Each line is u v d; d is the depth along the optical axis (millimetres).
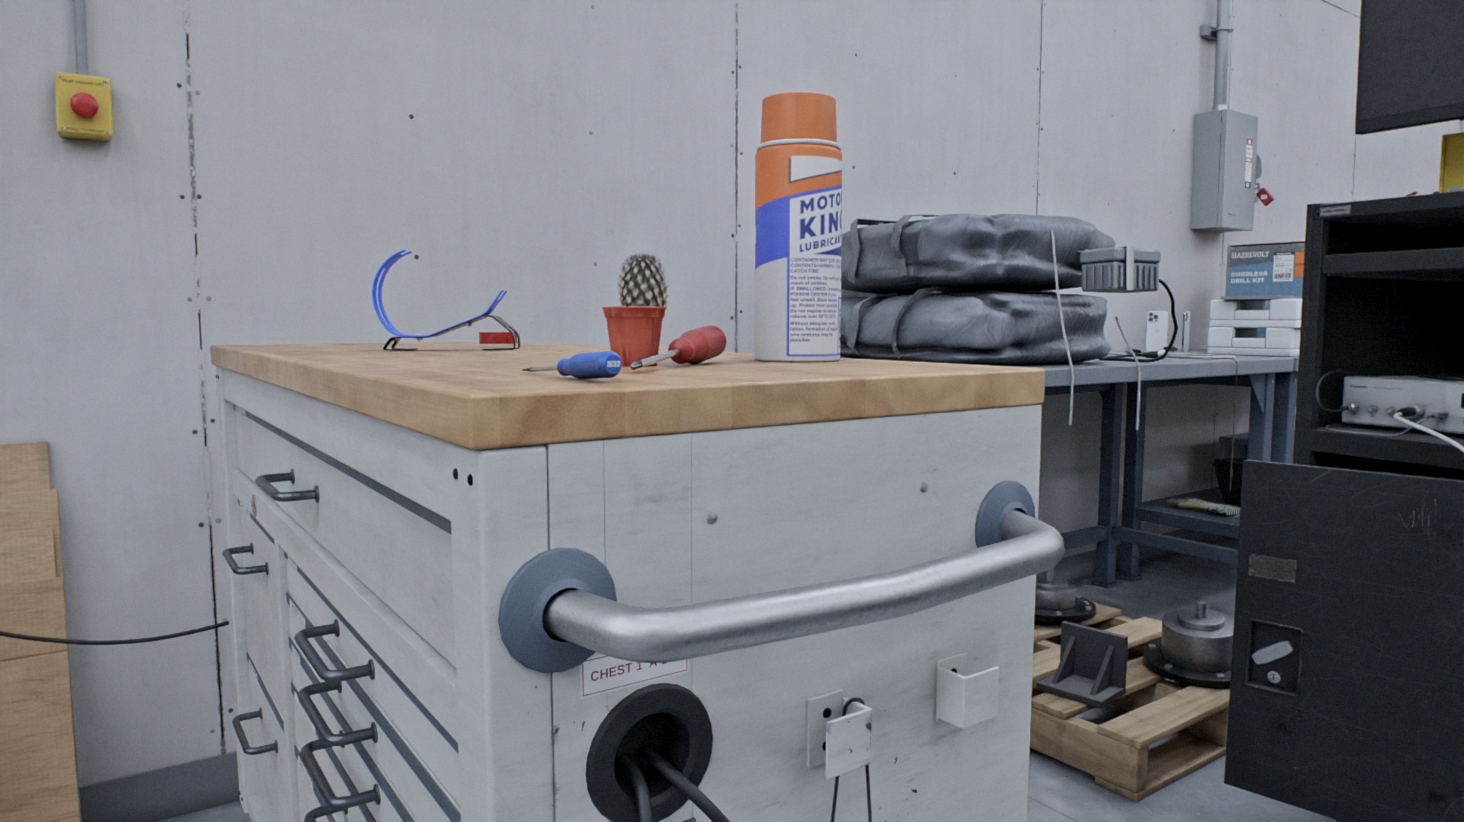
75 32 1549
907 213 2742
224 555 1292
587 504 537
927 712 720
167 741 1737
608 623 492
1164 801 1818
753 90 2393
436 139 1941
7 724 1485
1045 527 696
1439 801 1315
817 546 641
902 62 2685
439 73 1934
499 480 505
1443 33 1567
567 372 619
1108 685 2032
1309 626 1425
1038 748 2001
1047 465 3223
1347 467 1675
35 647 1522
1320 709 1420
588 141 2140
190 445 1723
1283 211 4070
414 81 1906
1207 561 3647
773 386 606
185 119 1678
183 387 1710
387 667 742
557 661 526
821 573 645
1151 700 2155
